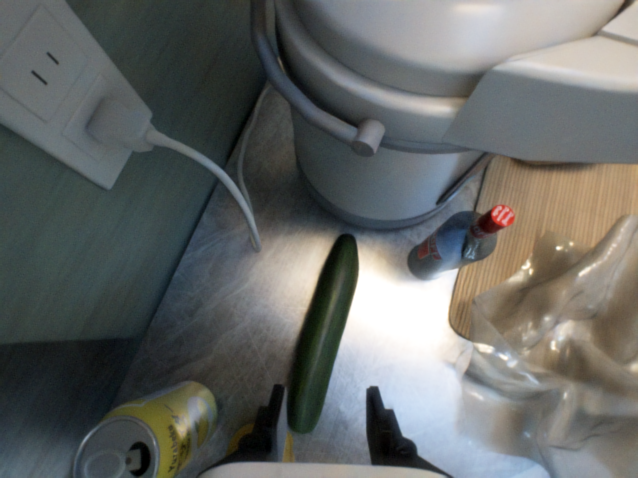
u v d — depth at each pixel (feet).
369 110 0.576
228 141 1.297
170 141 0.628
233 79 1.170
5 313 0.634
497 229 0.664
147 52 0.753
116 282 0.925
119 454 0.665
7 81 0.482
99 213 0.778
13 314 0.651
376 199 0.923
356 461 0.987
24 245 0.624
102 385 1.020
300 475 0.364
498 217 0.647
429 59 0.478
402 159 0.692
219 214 1.224
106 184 0.736
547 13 0.458
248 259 1.172
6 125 0.510
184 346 1.101
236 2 1.027
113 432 0.684
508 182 1.187
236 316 1.120
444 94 0.534
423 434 0.998
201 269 1.170
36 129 0.549
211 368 1.078
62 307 0.766
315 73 0.589
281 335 1.096
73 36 0.555
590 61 0.419
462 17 0.457
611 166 1.186
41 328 0.729
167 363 1.089
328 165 0.873
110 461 0.669
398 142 0.624
